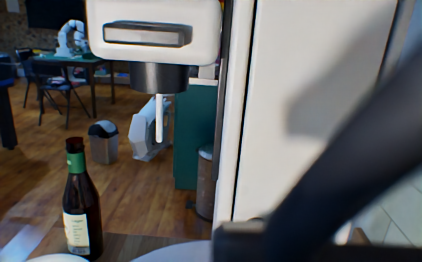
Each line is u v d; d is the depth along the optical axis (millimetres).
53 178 2471
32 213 2038
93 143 2710
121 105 4492
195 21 225
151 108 2846
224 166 245
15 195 2215
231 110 226
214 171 305
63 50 3828
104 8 224
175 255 76
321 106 221
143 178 2573
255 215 258
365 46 205
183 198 2334
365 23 199
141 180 2540
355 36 203
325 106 221
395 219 466
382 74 213
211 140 2288
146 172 2672
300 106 221
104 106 4391
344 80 214
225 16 250
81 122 3719
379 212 512
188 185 2442
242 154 237
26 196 2213
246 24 203
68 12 5273
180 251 78
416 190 423
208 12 223
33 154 2841
